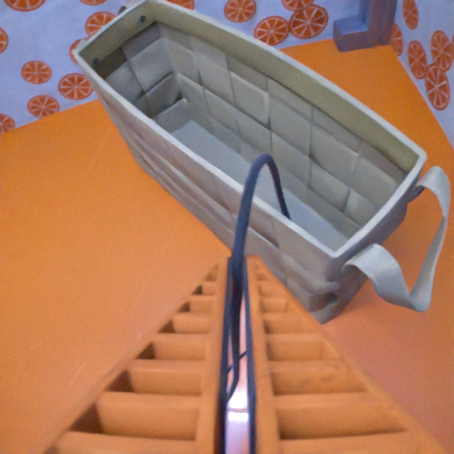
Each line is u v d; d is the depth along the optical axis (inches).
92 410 2.32
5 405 15.67
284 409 2.35
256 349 3.02
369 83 20.23
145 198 19.11
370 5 18.73
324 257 9.01
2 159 21.95
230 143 18.98
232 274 5.24
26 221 19.67
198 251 17.53
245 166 18.73
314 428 2.40
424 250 16.04
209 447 1.98
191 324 3.59
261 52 11.84
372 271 8.40
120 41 14.28
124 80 15.78
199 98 17.78
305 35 21.64
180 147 10.55
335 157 13.03
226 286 4.40
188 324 3.59
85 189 19.91
